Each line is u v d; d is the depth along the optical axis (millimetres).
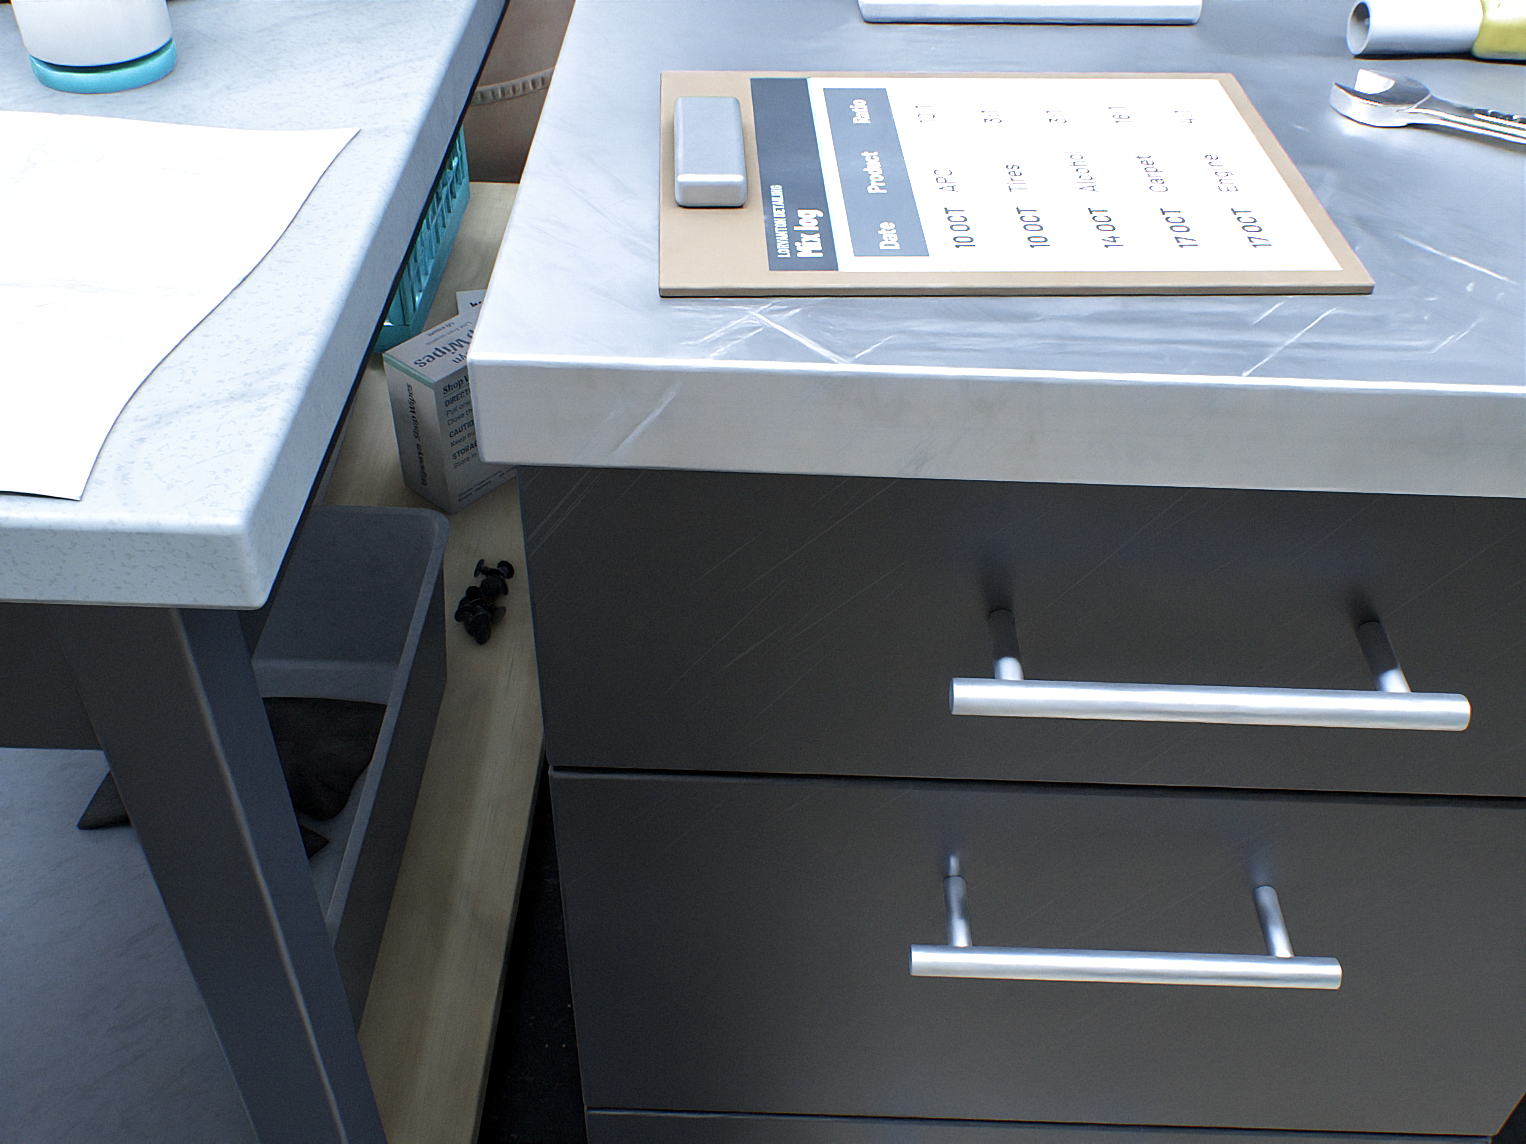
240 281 468
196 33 614
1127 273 440
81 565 392
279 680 1245
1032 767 571
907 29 585
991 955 586
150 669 460
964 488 483
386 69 592
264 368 434
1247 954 649
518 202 472
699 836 603
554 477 483
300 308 459
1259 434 418
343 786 1154
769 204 465
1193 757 566
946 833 598
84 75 563
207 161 528
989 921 637
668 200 466
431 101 577
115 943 1050
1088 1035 693
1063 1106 736
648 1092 735
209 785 495
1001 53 569
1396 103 524
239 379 430
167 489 391
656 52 562
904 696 547
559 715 557
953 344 416
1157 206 471
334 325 458
